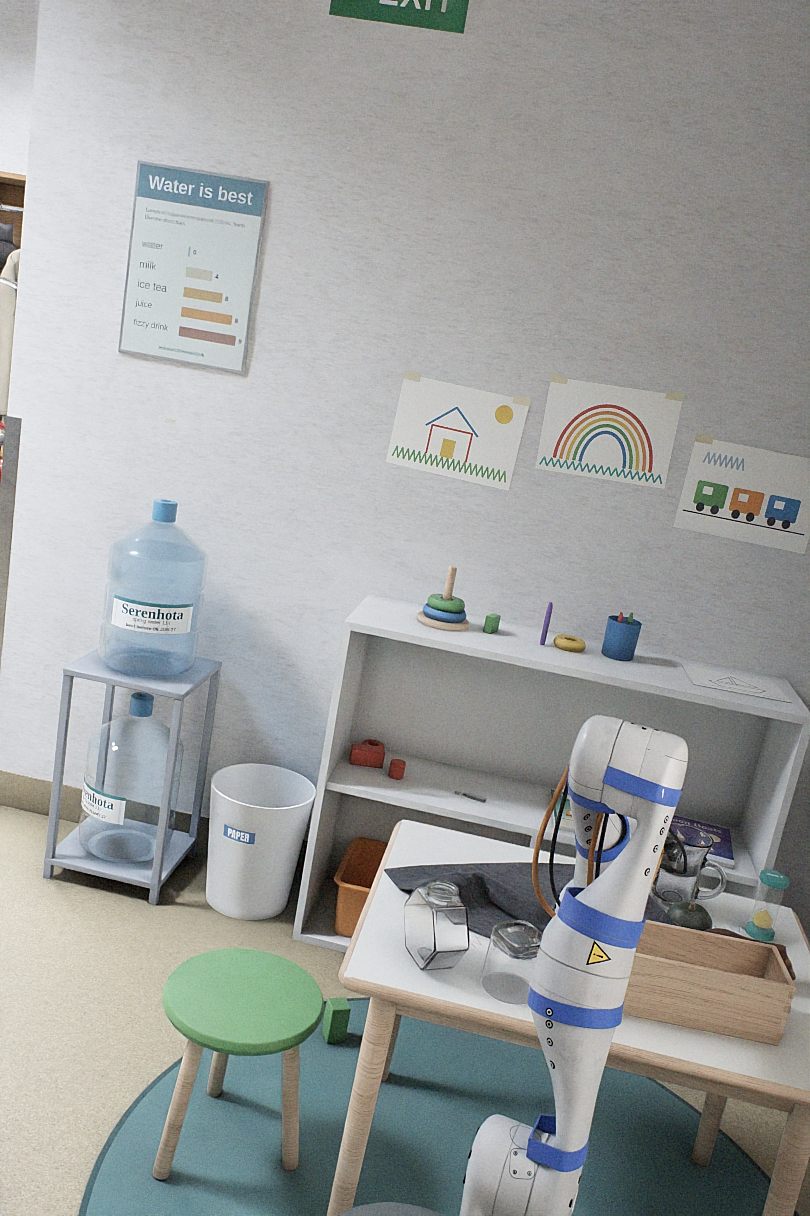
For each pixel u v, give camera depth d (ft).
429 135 7.743
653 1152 6.574
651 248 7.667
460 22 7.547
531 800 8.231
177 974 5.872
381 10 7.611
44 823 9.288
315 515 8.474
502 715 8.518
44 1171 5.672
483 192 7.766
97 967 7.445
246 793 8.817
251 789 8.825
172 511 8.054
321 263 8.054
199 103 7.949
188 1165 5.850
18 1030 6.691
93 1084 6.348
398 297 8.017
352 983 4.863
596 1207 6.061
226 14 7.787
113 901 8.283
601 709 8.380
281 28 7.748
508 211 7.767
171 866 8.581
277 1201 5.716
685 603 8.162
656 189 7.580
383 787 7.991
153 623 7.943
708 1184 6.390
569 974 3.377
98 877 8.584
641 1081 7.220
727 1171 6.525
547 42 7.492
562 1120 3.383
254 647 8.791
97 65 8.007
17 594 9.026
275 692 8.846
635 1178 6.333
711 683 7.614
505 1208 3.378
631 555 8.149
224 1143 6.048
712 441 7.874
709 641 8.194
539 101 7.580
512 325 7.930
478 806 7.950
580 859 3.877
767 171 7.445
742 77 7.347
